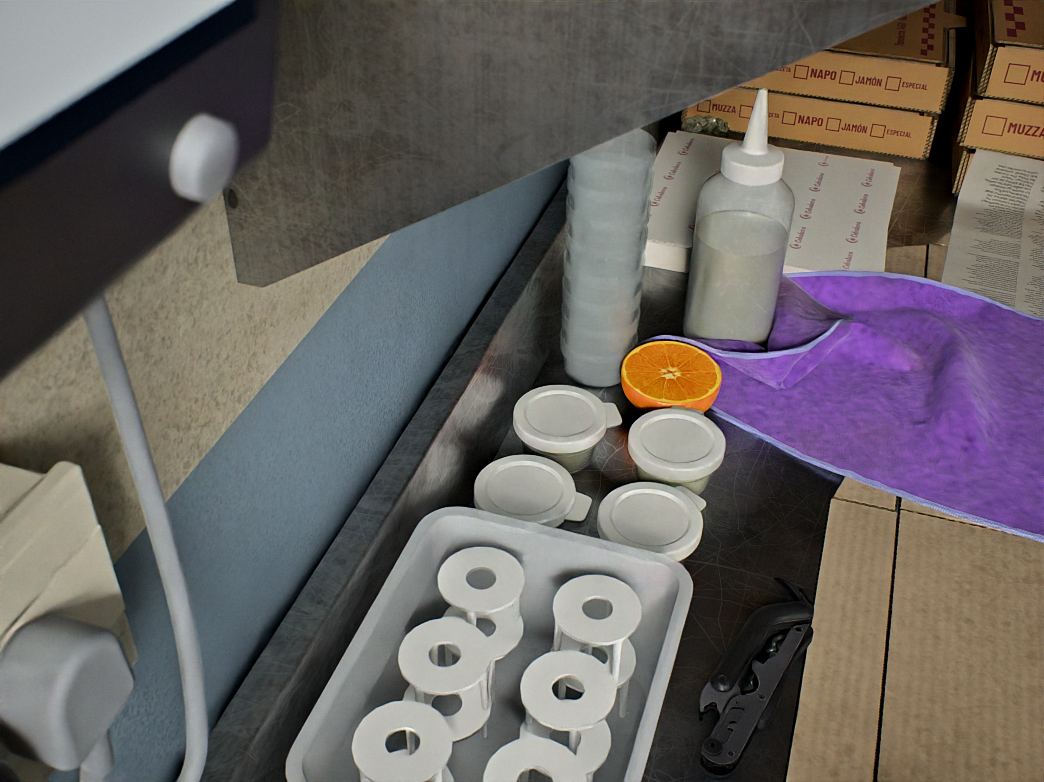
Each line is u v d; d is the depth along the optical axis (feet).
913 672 2.083
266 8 0.555
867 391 2.735
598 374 2.805
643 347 2.714
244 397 1.628
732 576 2.277
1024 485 2.477
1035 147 3.402
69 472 1.026
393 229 1.402
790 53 1.122
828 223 3.254
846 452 2.562
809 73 3.708
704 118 3.881
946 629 2.165
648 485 2.312
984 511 2.410
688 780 1.908
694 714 2.013
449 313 2.453
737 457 2.565
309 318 1.783
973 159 3.468
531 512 2.252
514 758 1.635
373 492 1.977
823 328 2.782
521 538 2.275
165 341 1.400
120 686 1.030
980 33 3.593
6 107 0.388
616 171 3.217
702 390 2.594
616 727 1.989
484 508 2.252
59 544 1.023
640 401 2.588
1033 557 2.319
